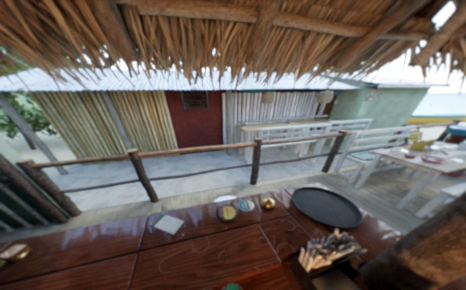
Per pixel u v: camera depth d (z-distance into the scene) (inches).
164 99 121.56
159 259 21.89
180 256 22.25
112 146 130.96
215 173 116.14
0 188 58.79
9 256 21.21
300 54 28.33
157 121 129.60
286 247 23.30
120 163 136.91
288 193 36.42
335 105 157.59
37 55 21.06
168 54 25.74
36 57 21.16
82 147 126.10
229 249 23.14
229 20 20.71
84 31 20.09
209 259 21.77
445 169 60.48
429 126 117.52
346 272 19.18
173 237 25.28
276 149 165.23
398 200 83.40
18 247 22.52
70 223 71.94
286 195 35.35
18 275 20.21
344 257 18.40
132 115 121.84
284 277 20.49
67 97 104.62
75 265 21.33
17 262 21.83
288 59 32.89
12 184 59.14
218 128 149.70
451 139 122.99
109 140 127.53
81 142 123.04
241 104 142.46
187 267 20.80
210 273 20.05
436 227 12.38
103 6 15.28
